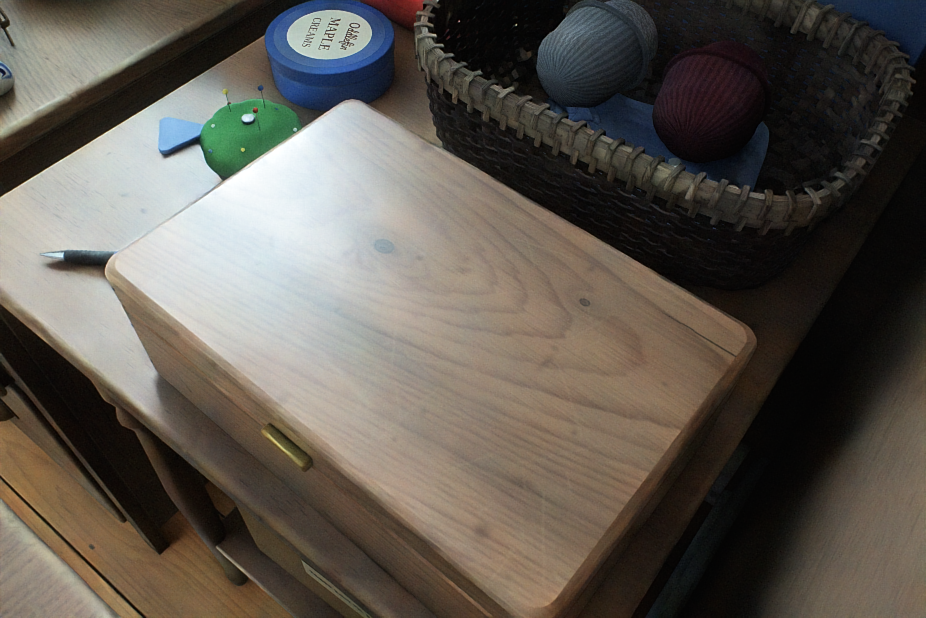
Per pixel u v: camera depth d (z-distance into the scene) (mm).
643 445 355
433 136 628
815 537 371
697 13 613
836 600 259
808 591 312
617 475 345
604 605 410
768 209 436
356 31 646
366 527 380
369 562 420
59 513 1205
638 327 394
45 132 640
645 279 413
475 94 499
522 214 440
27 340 764
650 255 513
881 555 239
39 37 686
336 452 349
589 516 334
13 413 1014
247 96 652
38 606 349
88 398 875
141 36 690
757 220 445
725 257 483
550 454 351
